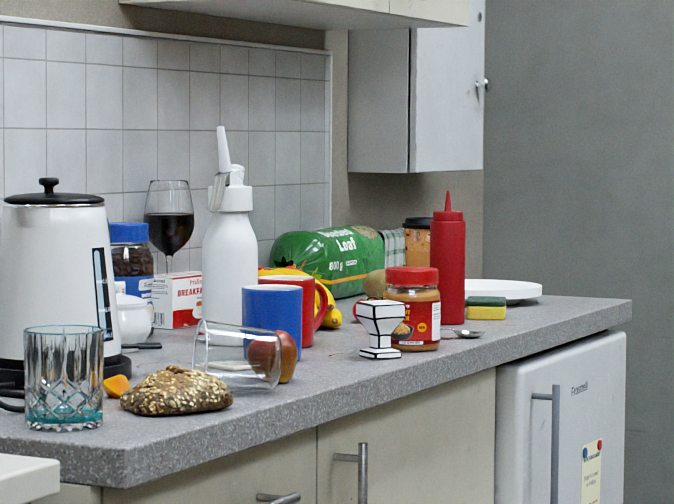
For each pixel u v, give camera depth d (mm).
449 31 3433
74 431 1644
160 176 2733
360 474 2023
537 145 3981
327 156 3272
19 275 1921
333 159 3316
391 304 2180
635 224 3888
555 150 3962
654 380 3889
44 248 1918
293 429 1857
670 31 3825
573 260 3959
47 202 1935
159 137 2726
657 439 3895
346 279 2973
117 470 1562
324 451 2018
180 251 2797
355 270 3006
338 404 1956
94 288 1941
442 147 3422
